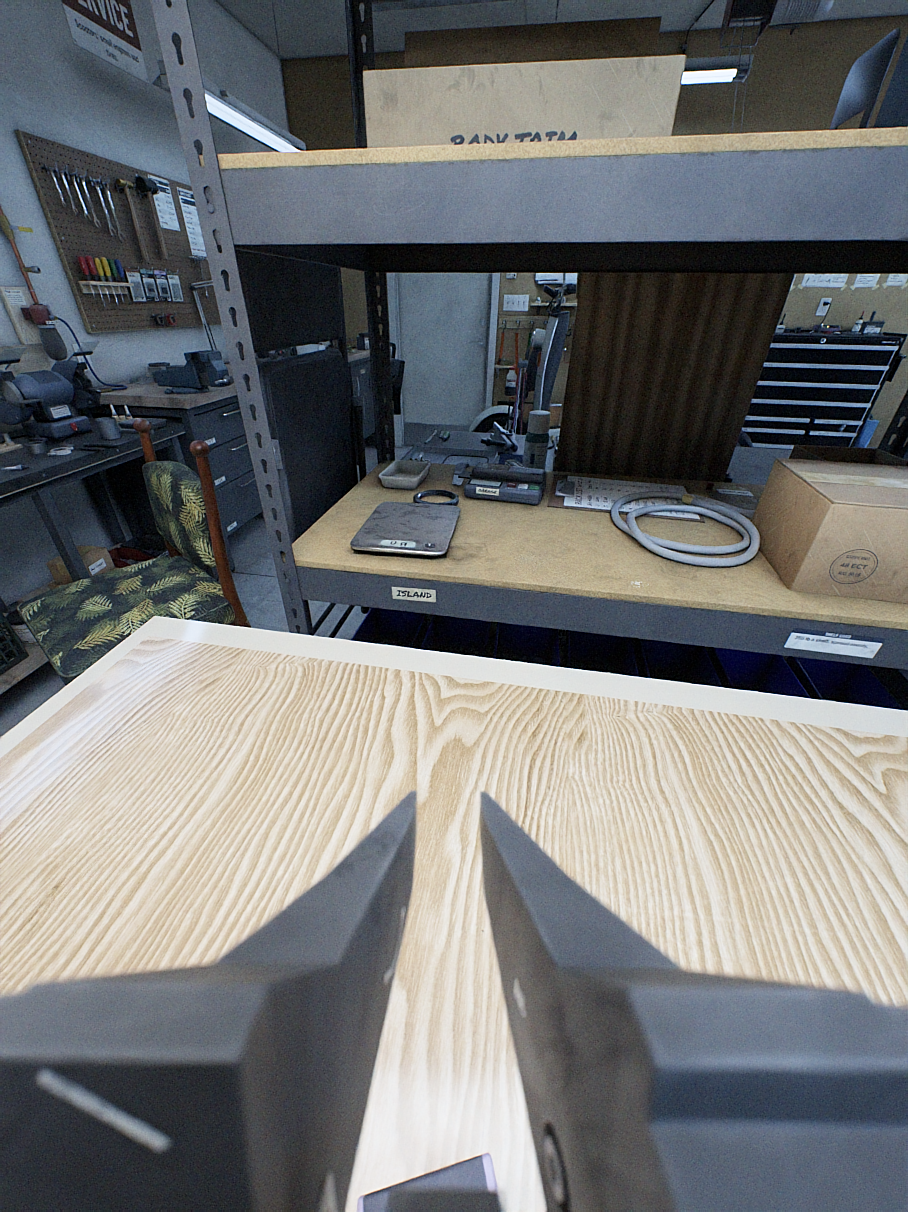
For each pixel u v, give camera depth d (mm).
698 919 328
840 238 451
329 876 79
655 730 473
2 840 371
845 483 696
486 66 635
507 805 401
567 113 648
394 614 1173
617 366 1125
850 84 673
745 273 932
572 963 60
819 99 3035
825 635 675
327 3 2760
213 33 2762
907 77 669
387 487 1084
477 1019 281
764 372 3487
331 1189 59
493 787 416
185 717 482
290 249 725
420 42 816
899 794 414
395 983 296
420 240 513
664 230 471
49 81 1932
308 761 437
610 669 1117
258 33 3079
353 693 514
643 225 472
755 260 918
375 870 81
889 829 386
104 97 2165
